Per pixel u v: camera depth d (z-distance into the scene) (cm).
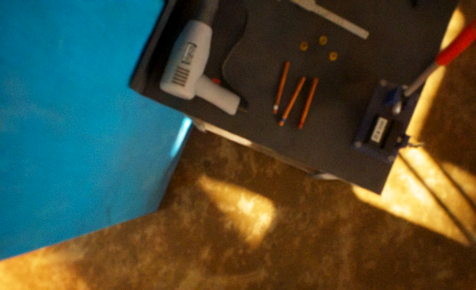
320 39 89.7
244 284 171.5
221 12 92.0
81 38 62.1
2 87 49.6
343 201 173.9
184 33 84.9
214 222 173.5
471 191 174.0
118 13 70.1
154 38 86.5
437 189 174.1
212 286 171.5
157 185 155.7
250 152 175.8
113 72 77.8
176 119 141.6
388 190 174.2
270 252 172.5
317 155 89.4
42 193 70.3
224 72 90.6
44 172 68.0
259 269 171.9
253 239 172.9
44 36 53.3
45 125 62.4
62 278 172.1
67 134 70.3
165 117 126.8
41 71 55.8
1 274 172.4
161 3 86.5
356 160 89.3
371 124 87.9
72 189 81.7
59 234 84.7
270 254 172.4
